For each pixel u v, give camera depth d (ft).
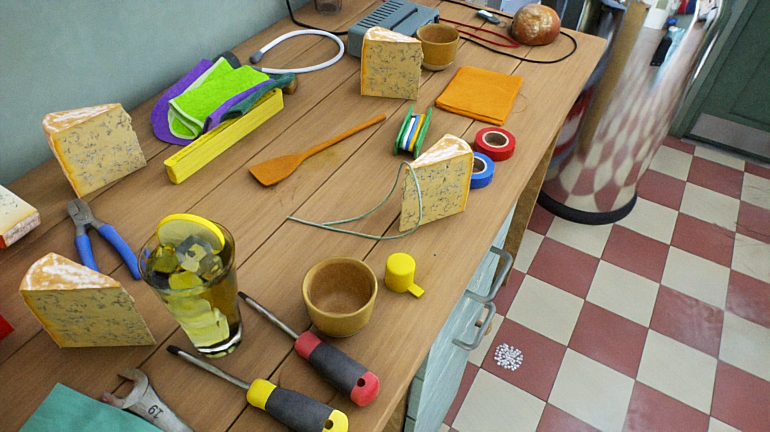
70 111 2.171
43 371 1.741
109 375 1.738
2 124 2.243
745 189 6.834
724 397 4.801
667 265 5.886
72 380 1.722
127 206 2.286
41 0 2.184
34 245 2.116
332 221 2.262
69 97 2.462
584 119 5.477
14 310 1.901
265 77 2.825
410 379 1.842
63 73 2.391
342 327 1.735
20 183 2.366
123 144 2.329
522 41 3.412
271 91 2.755
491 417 4.601
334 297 1.948
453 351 2.937
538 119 2.844
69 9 2.300
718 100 7.037
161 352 1.803
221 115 2.518
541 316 5.355
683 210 6.519
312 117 2.791
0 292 1.953
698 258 5.973
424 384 2.407
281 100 2.800
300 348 1.756
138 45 2.679
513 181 2.482
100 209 2.268
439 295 2.007
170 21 2.794
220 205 2.309
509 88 3.010
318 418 1.559
